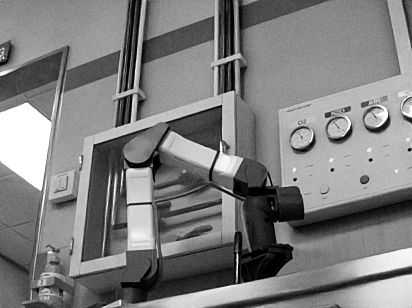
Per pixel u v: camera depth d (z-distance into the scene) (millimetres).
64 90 2517
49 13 2820
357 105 1816
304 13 2145
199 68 2244
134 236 1514
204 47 2280
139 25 2502
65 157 2343
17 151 4658
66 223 2196
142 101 2295
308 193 1761
